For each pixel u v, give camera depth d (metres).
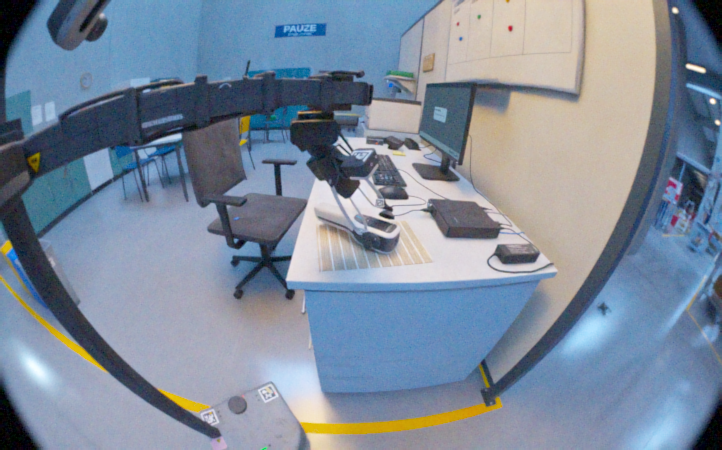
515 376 0.675
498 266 0.537
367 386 0.812
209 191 1.068
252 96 0.216
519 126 0.757
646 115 0.238
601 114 0.380
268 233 1.072
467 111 0.736
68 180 1.584
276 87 0.230
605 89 0.342
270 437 0.546
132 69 2.742
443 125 0.949
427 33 1.627
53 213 1.339
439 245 0.601
